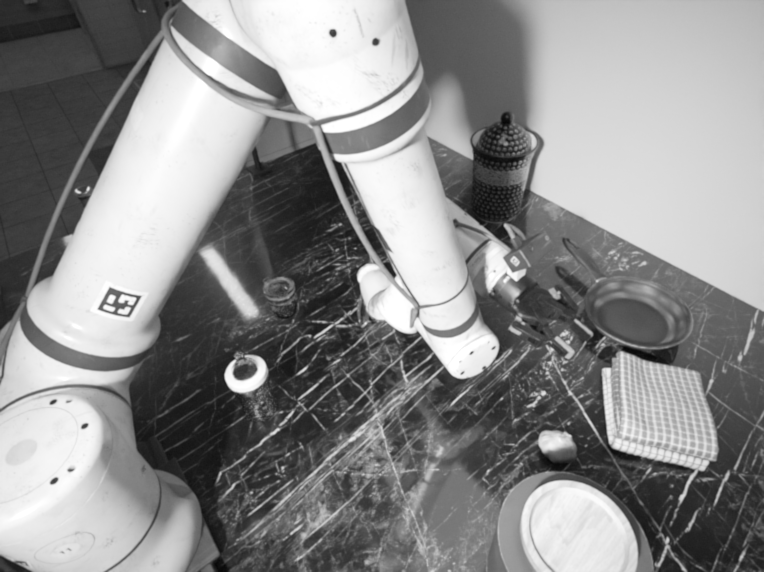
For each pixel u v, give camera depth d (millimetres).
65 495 496
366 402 916
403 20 409
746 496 763
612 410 848
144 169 522
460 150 1563
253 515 777
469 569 707
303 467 830
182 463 847
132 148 521
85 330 595
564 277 1133
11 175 3342
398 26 403
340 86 408
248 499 796
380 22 383
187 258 616
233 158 550
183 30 481
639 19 962
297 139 2200
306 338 1038
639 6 952
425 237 581
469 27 1307
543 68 1182
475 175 1230
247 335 1053
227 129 520
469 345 779
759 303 1028
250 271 1204
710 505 756
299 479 815
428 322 735
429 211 558
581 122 1166
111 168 539
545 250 764
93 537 549
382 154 465
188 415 916
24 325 598
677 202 1067
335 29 370
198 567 694
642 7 948
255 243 1285
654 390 831
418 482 801
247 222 1355
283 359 1000
